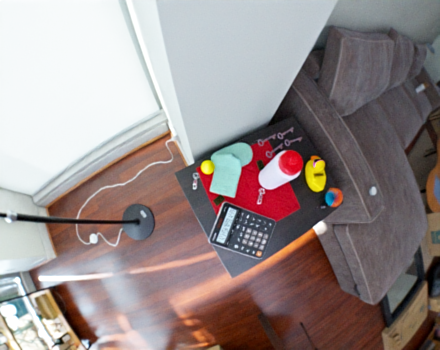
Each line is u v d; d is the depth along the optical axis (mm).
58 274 1065
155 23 204
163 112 1295
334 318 1150
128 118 1135
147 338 1029
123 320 1050
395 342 870
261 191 706
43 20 270
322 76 762
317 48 828
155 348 1008
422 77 1271
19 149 639
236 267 637
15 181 769
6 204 698
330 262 1218
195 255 1240
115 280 1135
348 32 558
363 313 1155
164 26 194
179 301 1146
